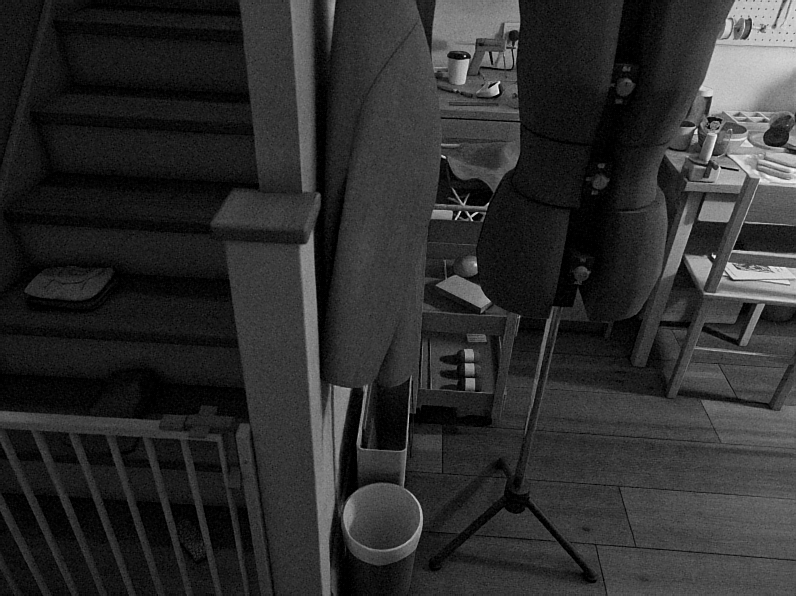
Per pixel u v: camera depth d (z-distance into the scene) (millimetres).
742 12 2224
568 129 1001
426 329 1834
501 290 1193
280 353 919
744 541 1754
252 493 1085
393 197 977
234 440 1027
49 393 1615
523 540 1729
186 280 1729
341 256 975
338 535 1535
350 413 1742
